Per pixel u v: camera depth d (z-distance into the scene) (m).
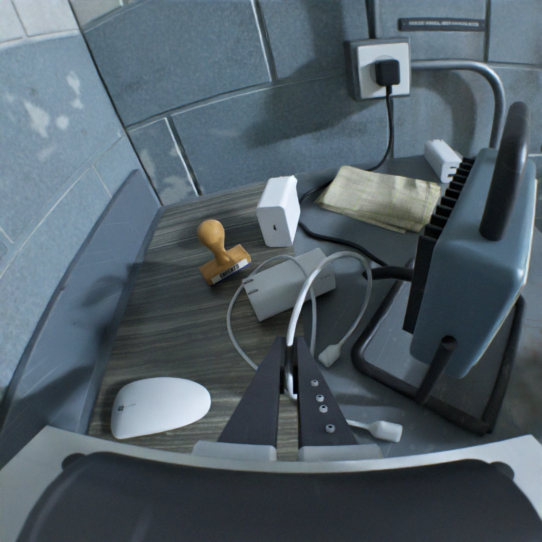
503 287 0.112
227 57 0.409
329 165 0.565
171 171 0.555
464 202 0.144
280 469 0.052
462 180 0.177
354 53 0.371
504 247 0.116
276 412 0.095
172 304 0.356
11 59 0.217
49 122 0.293
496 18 0.332
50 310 0.265
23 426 0.196
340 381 0.251
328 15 0.363
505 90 0.428
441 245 0.128
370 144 0.532
